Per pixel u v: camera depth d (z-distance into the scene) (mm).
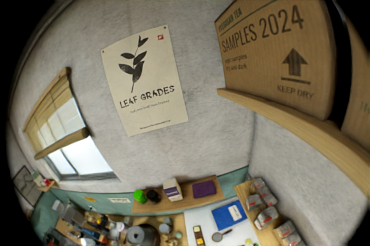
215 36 335
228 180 737
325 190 143
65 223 447
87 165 575
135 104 404
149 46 315
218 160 620
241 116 516
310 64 62
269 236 283
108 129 426
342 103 80
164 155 541
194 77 403
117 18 220
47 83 206
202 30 318
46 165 419
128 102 394
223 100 465
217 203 873
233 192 848
